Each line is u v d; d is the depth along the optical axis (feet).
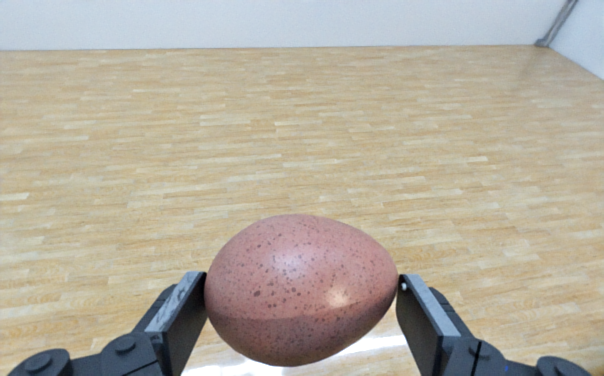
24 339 1.038
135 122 1.868
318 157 1.758
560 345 1.137
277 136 1.863
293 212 1.478
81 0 2.207
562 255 1.409
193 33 2.501
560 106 2.325
